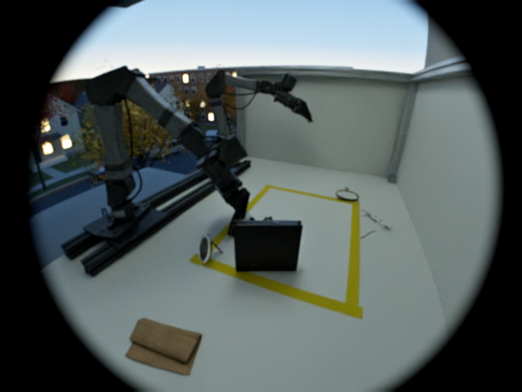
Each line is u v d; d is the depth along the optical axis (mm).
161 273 501
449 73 499
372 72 957
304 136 1247
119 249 530
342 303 441
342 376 306
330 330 385
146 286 461
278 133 1300
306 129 1227
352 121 1116
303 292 468
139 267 513
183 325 384
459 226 429
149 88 484
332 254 586
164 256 556
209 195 896
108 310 392
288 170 1215
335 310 425
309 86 1130
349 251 598
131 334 344
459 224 430
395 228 705
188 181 931
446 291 416
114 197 548
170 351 322
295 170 1219
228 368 318
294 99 979
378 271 526
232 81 919
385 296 454
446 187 527
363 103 1061
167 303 426
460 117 486
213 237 640
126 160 551
